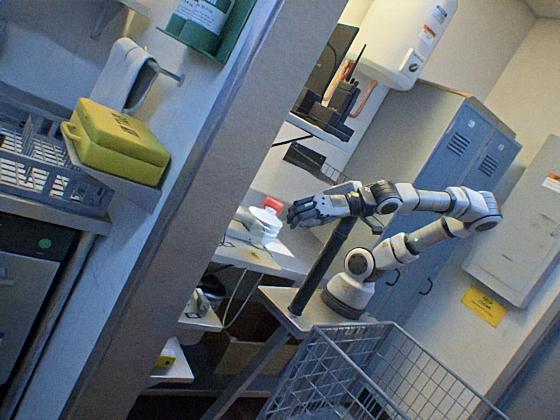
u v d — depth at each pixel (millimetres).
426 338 2630
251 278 2492
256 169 974
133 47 1218
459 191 1247
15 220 1108
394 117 2271
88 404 1040
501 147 2282
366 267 1516
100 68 1661
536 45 2618
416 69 1883
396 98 2296
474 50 2535
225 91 892
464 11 2374
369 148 2342
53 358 1266
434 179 2141
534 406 2197
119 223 1169
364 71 2092
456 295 2566
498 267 2335
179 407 2016
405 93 2260
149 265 957
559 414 2113
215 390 1892
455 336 2505
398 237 1486
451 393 2436
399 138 2209
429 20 1838
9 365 1275
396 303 2456
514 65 2687
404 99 2254
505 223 2371
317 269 1325
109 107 1202
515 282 2252
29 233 1138
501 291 2297
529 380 2244
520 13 2580
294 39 882
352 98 1100
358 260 1533
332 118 1080
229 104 886
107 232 1201
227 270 2383
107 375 1029
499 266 2333
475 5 2392
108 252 1171
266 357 1348
